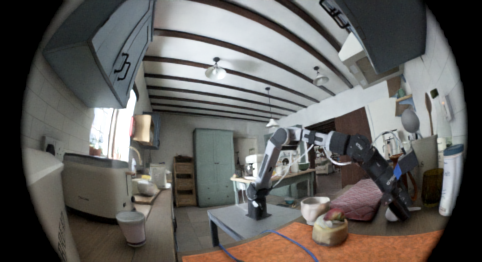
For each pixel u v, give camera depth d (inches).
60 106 7.73
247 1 35.55
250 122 190.67
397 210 4.69
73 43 4.01
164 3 29.55
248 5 37.48
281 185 75.49
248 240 9.75
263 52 65.96
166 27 41.62
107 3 5.99
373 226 6.09
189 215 93.43
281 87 101.40
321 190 140.60
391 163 26.95
